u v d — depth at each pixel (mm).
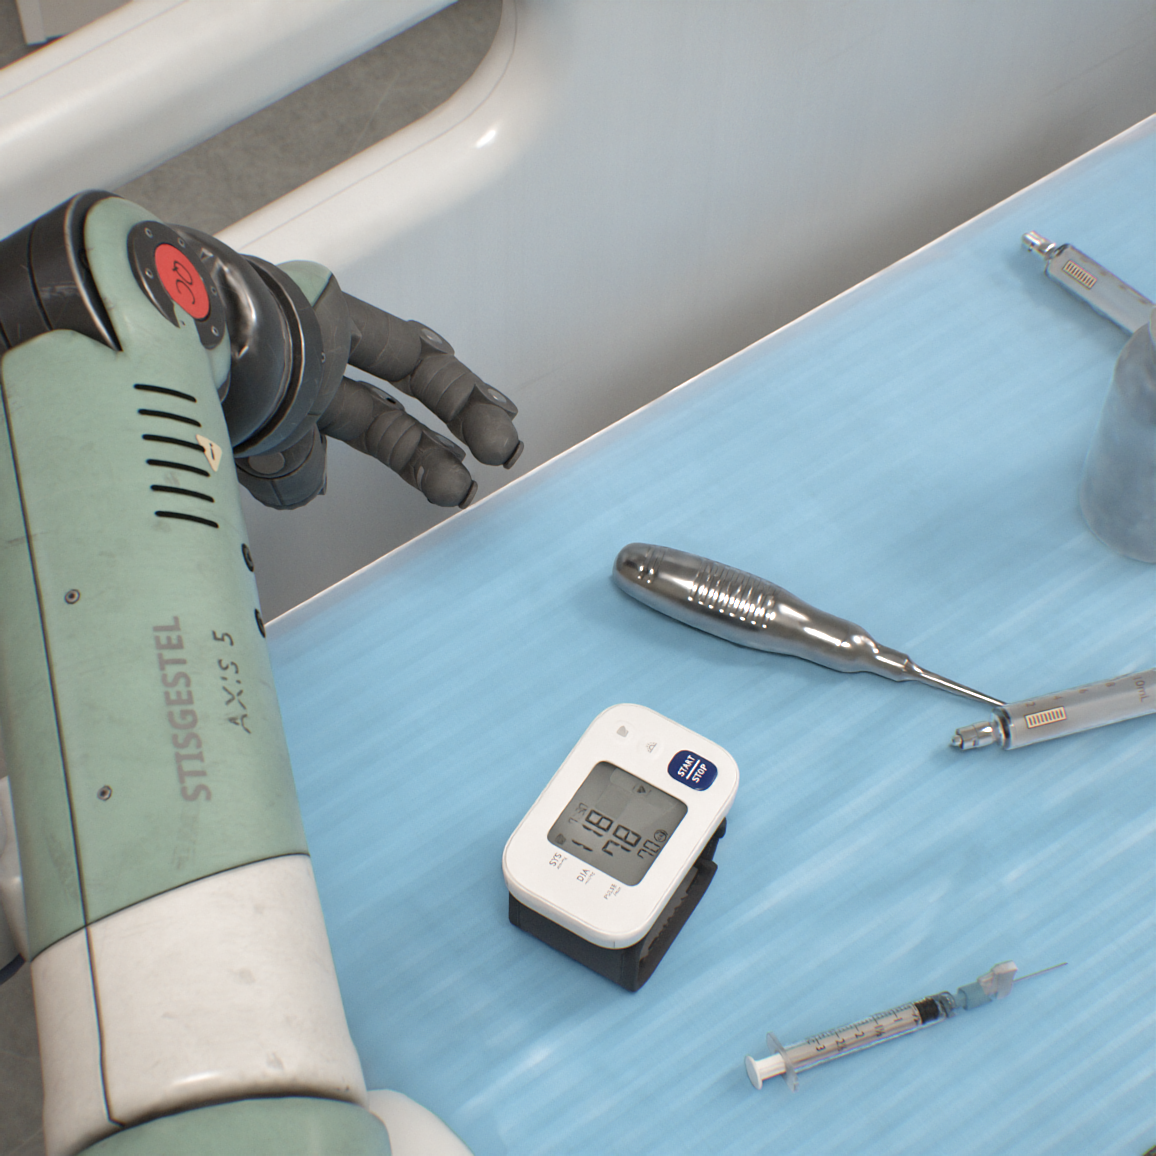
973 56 1257
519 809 1084
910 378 1208
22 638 725
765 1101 1016
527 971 1045
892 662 1109
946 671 1123
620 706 1030
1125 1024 1036
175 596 723
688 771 1014
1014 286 1243
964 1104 1017
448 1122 1016
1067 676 1122
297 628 1135
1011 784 1092
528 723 1106
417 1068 1026
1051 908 1062
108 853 685
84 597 720
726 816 1082
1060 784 1093
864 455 1184
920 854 1075
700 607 1110
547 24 1056
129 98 938
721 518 1165
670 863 993
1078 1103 1018
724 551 1154
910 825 1082
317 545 1208
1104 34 1318
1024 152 1352
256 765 709
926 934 1055
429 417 1190
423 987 1041
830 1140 1008
